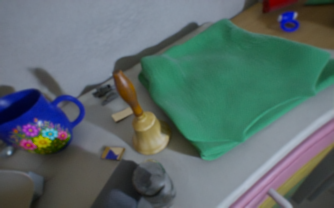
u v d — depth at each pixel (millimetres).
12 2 376
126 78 254
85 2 425
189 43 484
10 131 309
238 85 378
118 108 442
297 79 347
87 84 527
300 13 586
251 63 405
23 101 370
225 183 270
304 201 983
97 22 458
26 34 402
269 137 300
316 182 771
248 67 400
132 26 511
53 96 494
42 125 328
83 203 304
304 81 340
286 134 297
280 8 614
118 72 245
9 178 297
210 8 625
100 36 479
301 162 365
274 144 291
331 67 336
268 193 327
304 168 452
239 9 701
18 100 366
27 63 427
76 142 400
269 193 326
